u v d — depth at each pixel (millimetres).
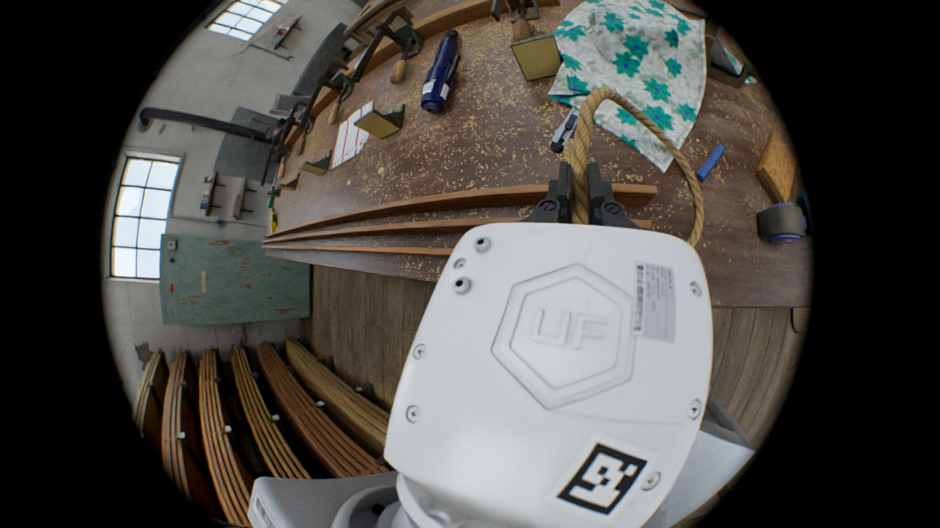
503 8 233
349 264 413
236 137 1412
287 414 1120
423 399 53
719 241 114
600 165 193
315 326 2200
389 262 350
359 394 1459
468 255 81
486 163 267
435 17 288
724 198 106
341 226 439
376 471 734
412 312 1391
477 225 222
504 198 223
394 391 1474
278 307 1806
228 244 1303
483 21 273
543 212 99
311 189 566
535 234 73
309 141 658
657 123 145
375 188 382
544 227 74
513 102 247
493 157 262
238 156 1516
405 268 330
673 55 84
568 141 198
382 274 358
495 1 132
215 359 1104
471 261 78
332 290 1957
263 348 1738
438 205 272
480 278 72
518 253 71
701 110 102
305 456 961
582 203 124
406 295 1422
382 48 382
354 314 1739
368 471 721
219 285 1225
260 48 1075
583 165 106
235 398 1258
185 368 723
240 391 941
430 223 252
